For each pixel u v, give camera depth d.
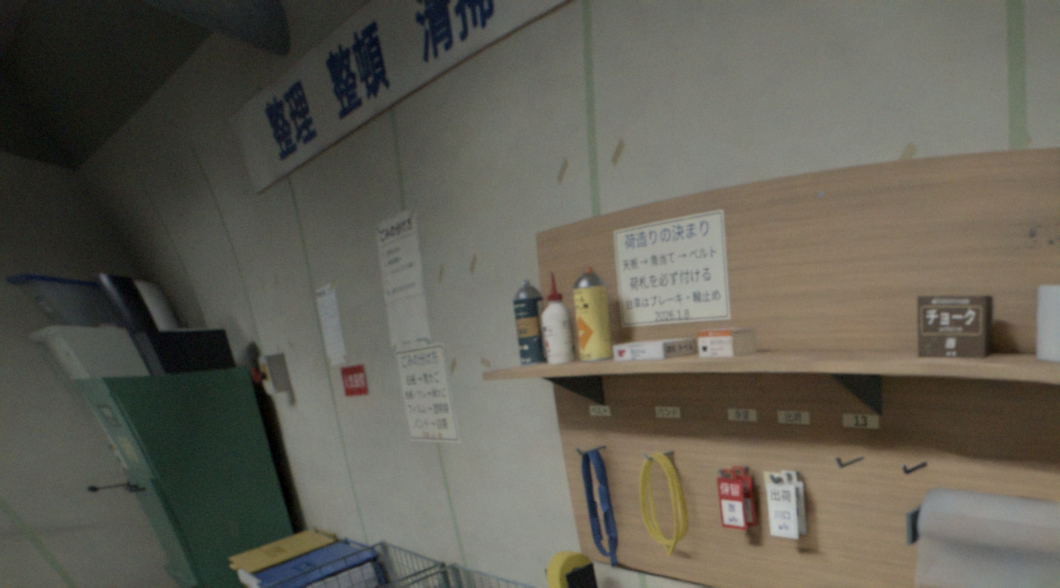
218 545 2.457
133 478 2.407
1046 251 0.904
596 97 1.153
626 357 1.169
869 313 1.065
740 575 1.415
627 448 1.439
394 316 1.765
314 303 2.036
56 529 2.940
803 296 1.107
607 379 1.393
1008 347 0.984
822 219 1.037
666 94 1.085
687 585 1.530
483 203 1.411
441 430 1.822
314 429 2.390
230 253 2.317
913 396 1.086
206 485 2.376
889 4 0.858
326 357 2.115
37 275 2.530
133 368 2.573
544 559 1.780
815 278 1.084
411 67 1.354
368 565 2.159
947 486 1.119
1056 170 0.852
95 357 2.474
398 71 1.381
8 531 2.830
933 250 0.978
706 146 1.093
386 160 1.545
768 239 1.095
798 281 1.100
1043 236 0.897
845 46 0.915
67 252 2.849
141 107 2.198
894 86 0.912
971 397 1.041
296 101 1.650
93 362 2.472
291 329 2.222
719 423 1.292
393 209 1.601
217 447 2.390
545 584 1.823
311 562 2.225
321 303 2.003
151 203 2.557
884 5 0.862
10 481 2.813
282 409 2.543
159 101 2.105
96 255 2.915
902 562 1.215
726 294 1.174
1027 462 1.039
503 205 1.381
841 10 0.891
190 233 2.465
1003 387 1.012
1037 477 1.041
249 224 2.126
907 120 0.927
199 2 1.429
